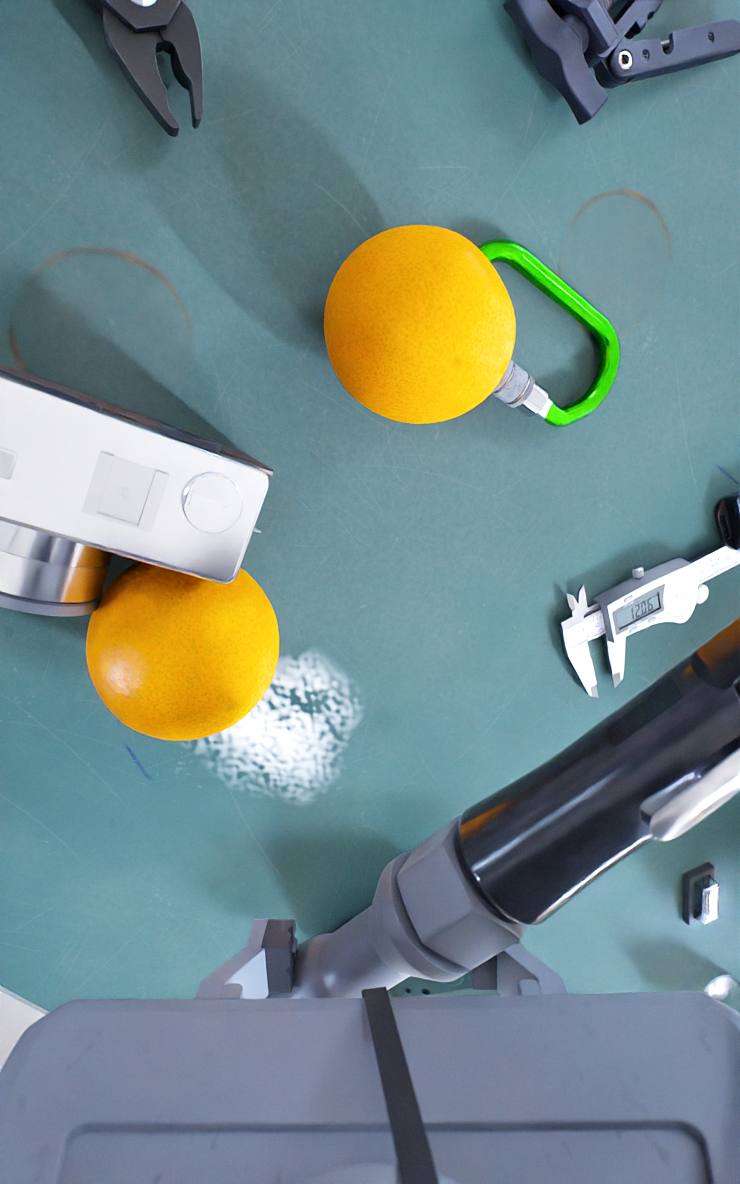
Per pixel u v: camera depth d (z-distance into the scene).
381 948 0.203
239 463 0.208
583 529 0.363
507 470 0.338
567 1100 0.149
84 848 0.319
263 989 0.216
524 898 0.178
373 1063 0.161
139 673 0.230
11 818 0.303
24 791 0.302
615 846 0.169
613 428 0.352
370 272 0.231
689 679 0.161
